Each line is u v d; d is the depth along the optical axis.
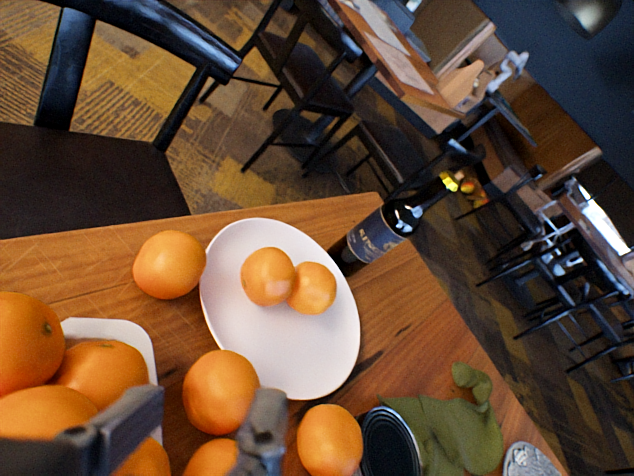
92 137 0.720
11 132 0.619
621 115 5.917
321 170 2.162
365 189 2.445
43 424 0.154
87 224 0.612
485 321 2.483
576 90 5.710
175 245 0.302
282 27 3.172
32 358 0.184
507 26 5.199
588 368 3.293
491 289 2.878
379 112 3.610
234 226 0.415
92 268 0.307
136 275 0.300
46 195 0.596
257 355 0.352
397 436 0.378
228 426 0.264
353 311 0.467
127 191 0.698
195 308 0.346
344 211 0.625
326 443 0.304
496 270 3.201
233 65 0.695
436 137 4.541
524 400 2.212
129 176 0.720
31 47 1.330
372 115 3.418
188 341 0.324
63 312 0.276
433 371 0.531
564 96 5.782
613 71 5.492
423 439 0.433
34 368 0.185
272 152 1.967
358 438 0.322
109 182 0.684
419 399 0.474
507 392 0.634
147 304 0.319
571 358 3.155
